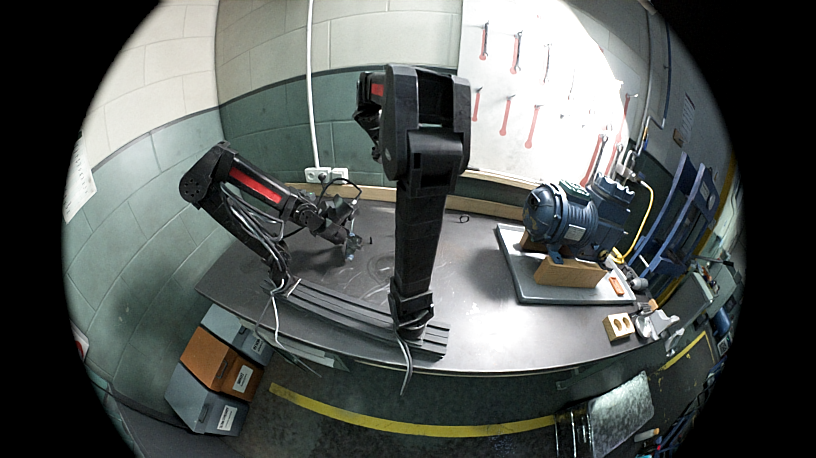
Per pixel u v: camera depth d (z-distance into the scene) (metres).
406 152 0.168
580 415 0.540
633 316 0.421
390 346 0.428
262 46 0.481
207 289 0.471
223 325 0.763
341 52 0.546
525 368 0.372
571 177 0.709
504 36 0.410
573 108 0.512
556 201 0.446
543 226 0.488
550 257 0.543
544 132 0.623
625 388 0.490
